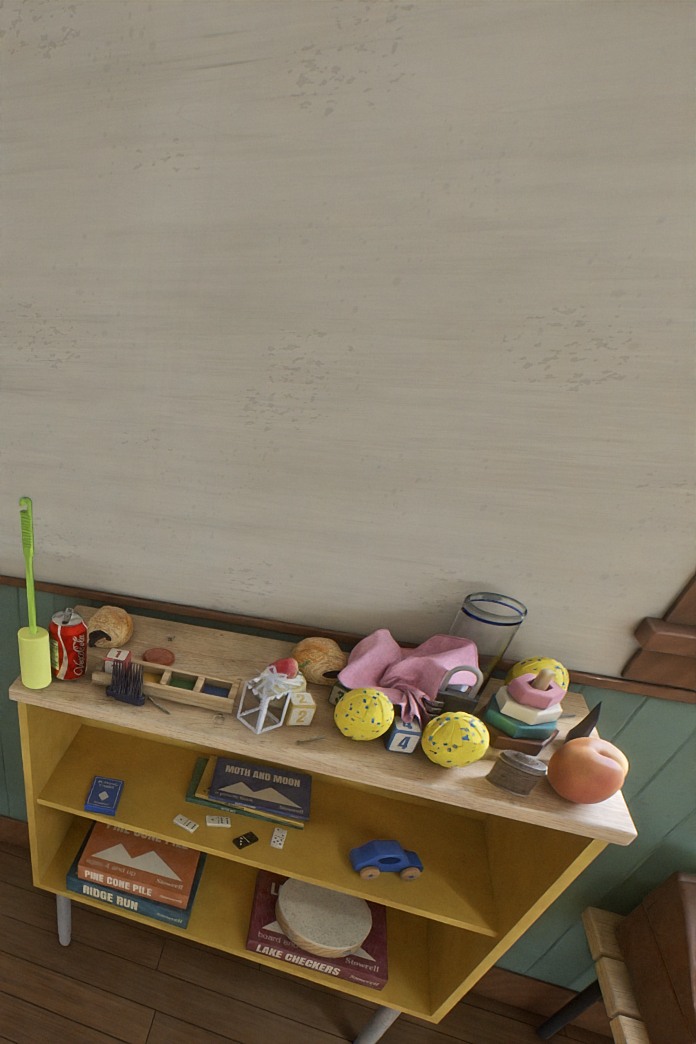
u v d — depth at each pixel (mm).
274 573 1071
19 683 1034
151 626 1168
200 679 990
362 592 1032
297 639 1131
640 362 730
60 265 902
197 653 1090
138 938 1687
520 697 820
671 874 1056
